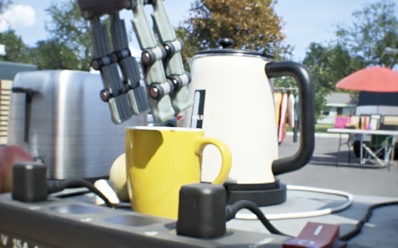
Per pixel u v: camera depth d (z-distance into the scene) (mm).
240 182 728
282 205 745
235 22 37082
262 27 37863
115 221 336
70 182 436
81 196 761
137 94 567
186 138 552
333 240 271
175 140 547
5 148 672
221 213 306
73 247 331
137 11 483
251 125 738
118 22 548
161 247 292
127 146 567
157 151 545
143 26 486
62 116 819
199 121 749
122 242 308
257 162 737
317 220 631
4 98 1078
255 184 734
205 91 749
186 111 783
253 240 297
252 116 740
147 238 300
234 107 735
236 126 733
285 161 741
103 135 885
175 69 517
